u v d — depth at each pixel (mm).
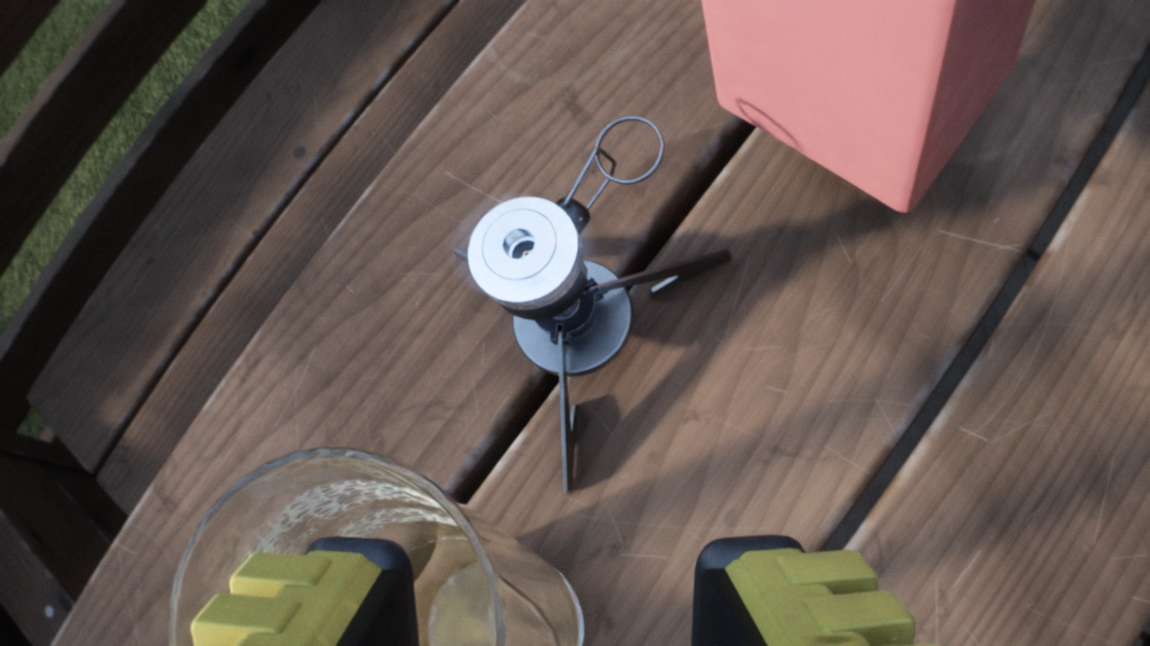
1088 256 350
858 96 257
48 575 677
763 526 351
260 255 767
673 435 363
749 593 108
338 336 395
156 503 394
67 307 965
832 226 370
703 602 115
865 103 257
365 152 770
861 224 368
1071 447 337
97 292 792
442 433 378
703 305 372
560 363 343
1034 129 364
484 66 410
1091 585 326
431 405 381
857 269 365
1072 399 341
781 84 280
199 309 769
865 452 350
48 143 814
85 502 898
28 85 1446
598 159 298
